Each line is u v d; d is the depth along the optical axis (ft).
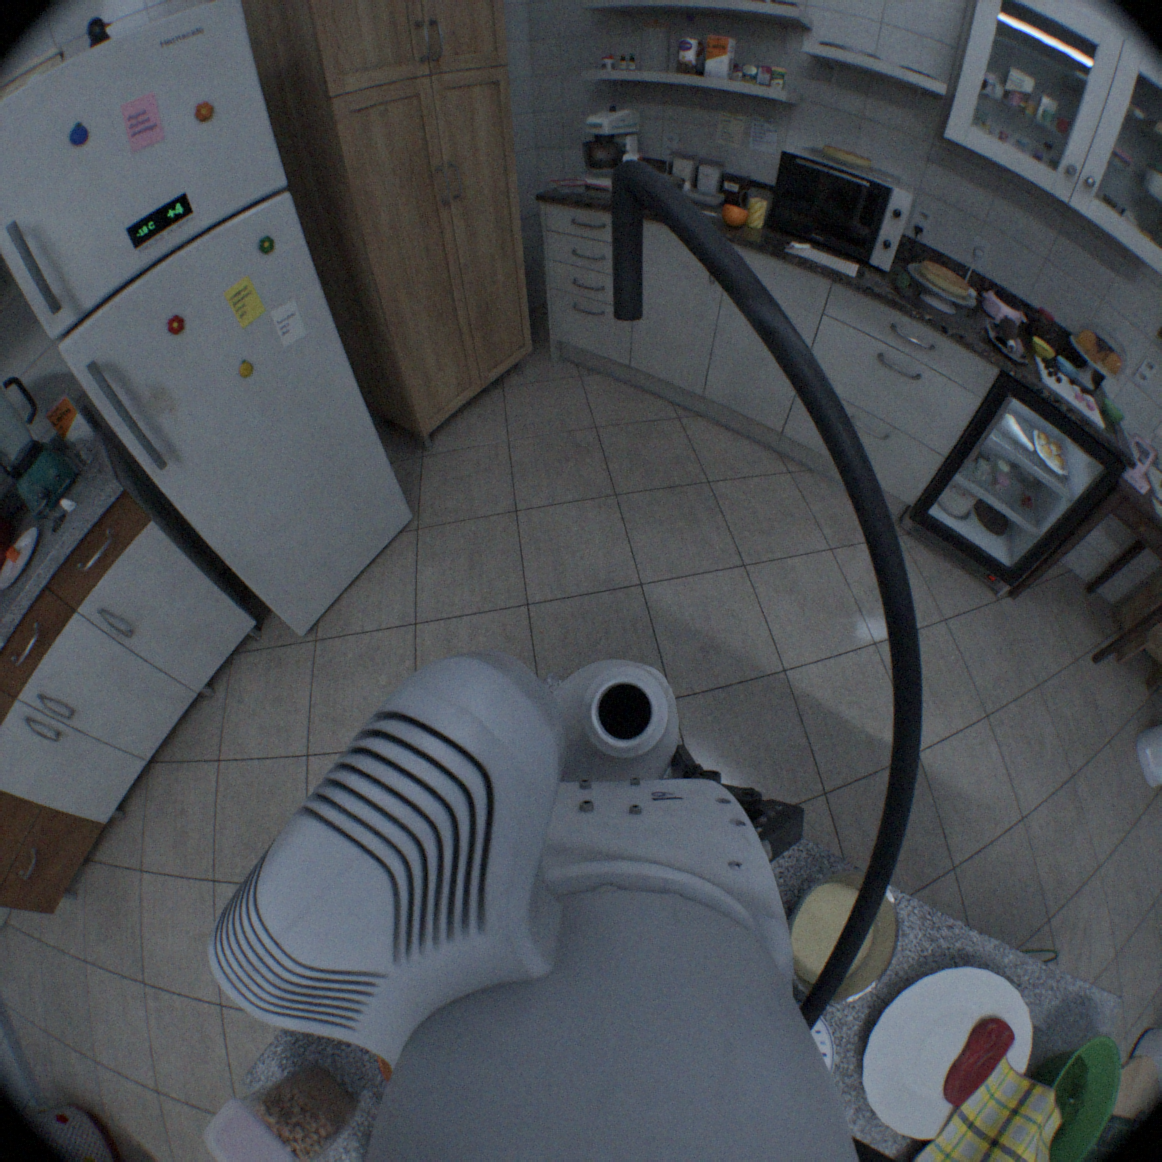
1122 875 2.786
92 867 3.181
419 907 0.169
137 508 2.867
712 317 5.466
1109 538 4.546
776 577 5.426
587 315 6.638
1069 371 3.250
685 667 4.851
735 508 6.002
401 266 4.421
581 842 0.371
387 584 5.442
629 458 6.496
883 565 0.194
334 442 4.144
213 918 3.230
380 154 3.356
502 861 0.170
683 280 5.305
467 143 4.060
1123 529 4.262
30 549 2.113
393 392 5.796
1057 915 2.840
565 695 0.750
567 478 6.300
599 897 0.224
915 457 4.927
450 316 5.476
